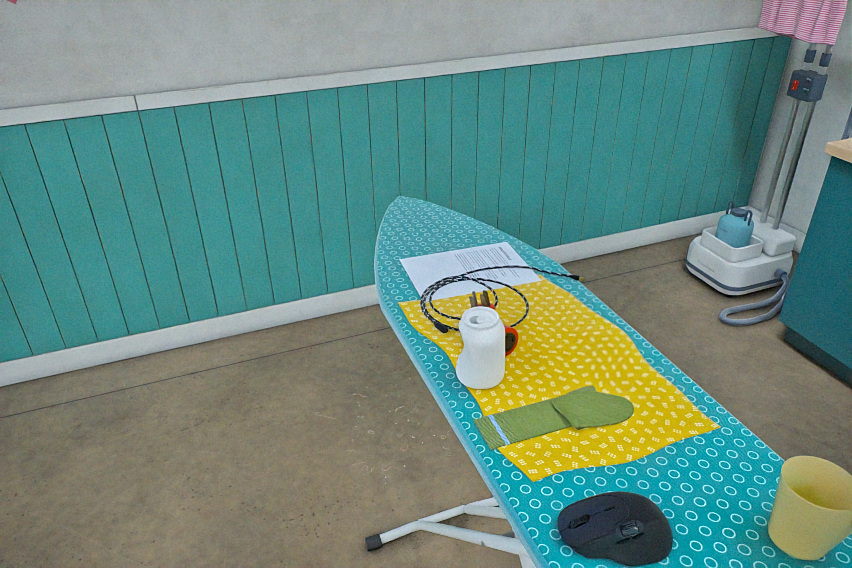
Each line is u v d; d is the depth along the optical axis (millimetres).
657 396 977
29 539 1852
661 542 741
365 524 1874
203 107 2201
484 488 1977
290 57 2231
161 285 2457
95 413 2290
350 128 2420
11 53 1944
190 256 2442
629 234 3179
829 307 2303
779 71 3021
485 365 966
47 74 2002
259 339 2644
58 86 2028
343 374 2446
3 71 1958
